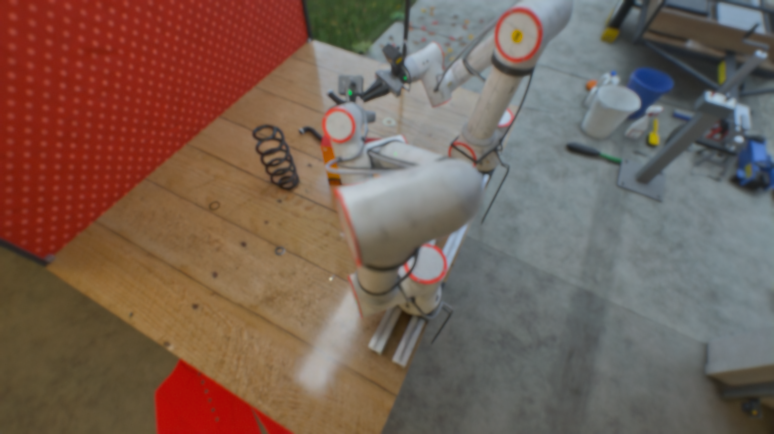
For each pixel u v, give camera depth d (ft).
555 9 2.359
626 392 5.197
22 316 5.647
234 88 4.941
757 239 6.782
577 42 10.729
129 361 5.297
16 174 3.060
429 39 10.649
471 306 5.899
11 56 2.730
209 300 3.385
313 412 2.867
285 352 3.128
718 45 7.660
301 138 4.677
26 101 2.922
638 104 7.580
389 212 1.357
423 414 4.980
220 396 5.039
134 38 3.487
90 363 5.270
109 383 5.122
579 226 6.868
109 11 3.201
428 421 4.932
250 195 4.118
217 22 4.267
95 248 3.679
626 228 6.864
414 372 5.293
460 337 5.603
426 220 1.405
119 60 3.443
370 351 3.148
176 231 3.818
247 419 4.886
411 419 4.942
